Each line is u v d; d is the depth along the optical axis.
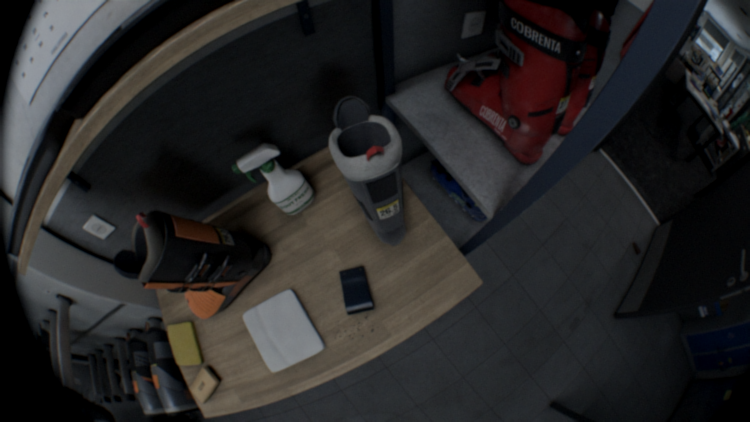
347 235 0.579
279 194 0.508
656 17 0.078
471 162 0.488
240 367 0.381
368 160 0.308
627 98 0.134
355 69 0.520
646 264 1.117
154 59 0.102
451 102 0.576
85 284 0.178
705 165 1.700
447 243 0.570
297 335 0.432
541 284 1.220
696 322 0.668
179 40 0.108
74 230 0.188
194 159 0.407
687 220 0.919
